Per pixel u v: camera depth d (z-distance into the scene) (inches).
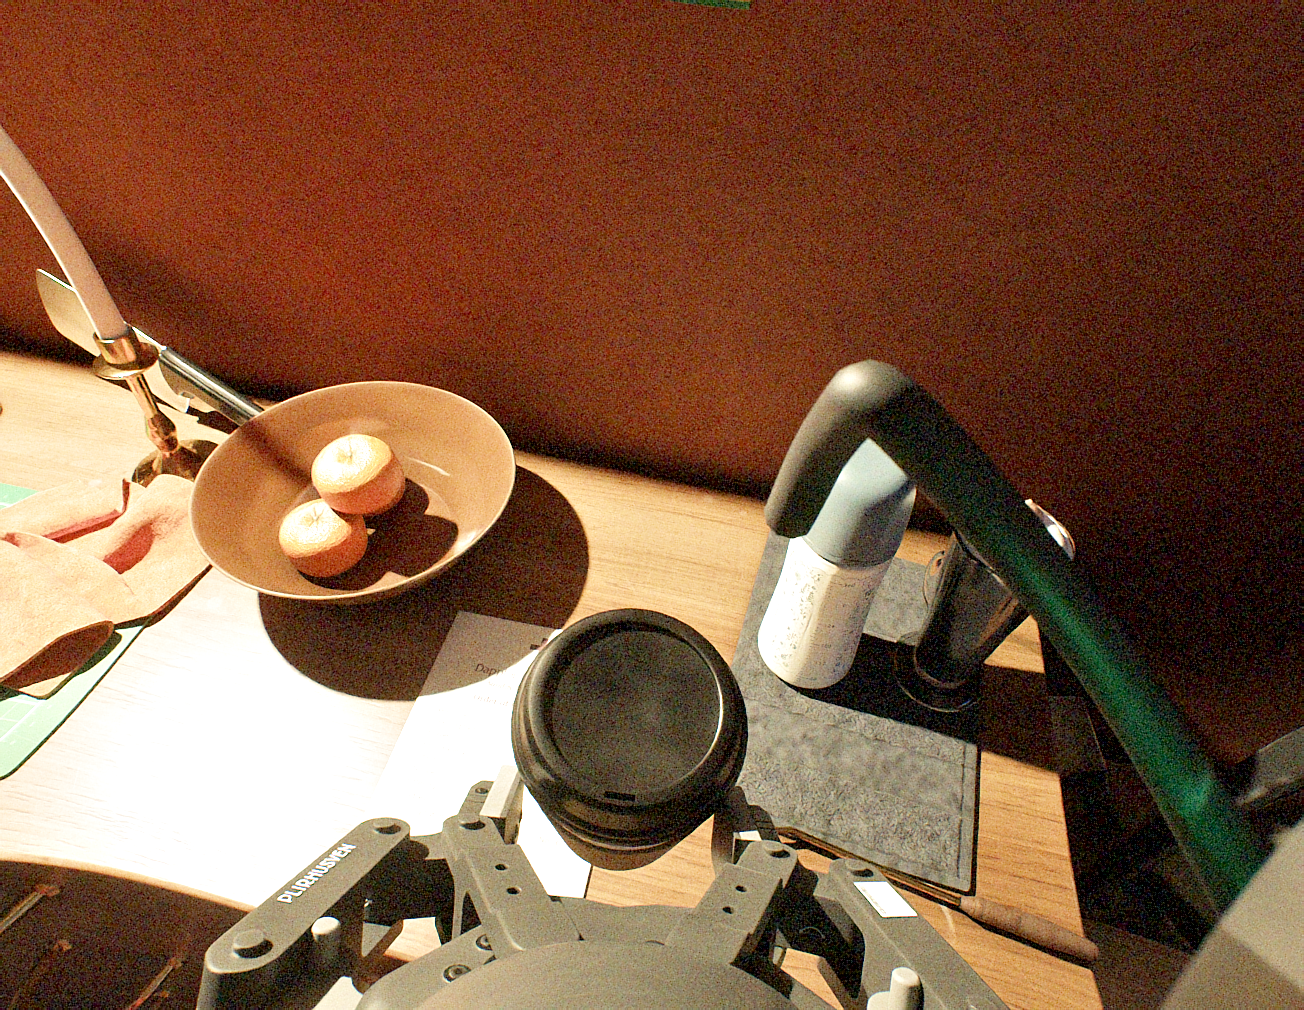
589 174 21.76
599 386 26.91
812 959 17.16
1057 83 17.54
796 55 18.46
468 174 22.62
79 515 24.28
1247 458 22.94
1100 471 24.51
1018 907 18.12
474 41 19.96
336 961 5.23
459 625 23.04
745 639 23.11
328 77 21.51
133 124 24.03
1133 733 2.39
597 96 20.24
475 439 25.66
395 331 27.39
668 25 18.66
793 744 20.77
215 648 22.15
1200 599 27.16
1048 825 19.60
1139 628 28.85
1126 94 17.42
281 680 21.54
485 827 6.98
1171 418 22.62
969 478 2.11
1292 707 29.87
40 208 20.04
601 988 3.40
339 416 26.17
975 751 20.86
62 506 24.30
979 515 2.15
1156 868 23.31
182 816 18.67
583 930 5.58
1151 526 25.49
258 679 21.52
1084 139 18.18
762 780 20.00
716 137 20.26
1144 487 24.51
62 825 18.44
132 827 18.42
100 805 18.77
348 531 22.71
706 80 19.34
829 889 6.76
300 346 28.98
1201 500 24.32
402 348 27.86
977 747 21.13
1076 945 17.16
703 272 23.00
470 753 20.20
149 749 19.84
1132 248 19.61
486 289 25.25
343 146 22.90
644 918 5.82
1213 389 21.69
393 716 20.95
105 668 21.33
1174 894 24.08
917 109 18.64
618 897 17.95
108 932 24.41
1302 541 24.56
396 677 21.80
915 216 20.45
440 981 4.83
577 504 27.04
